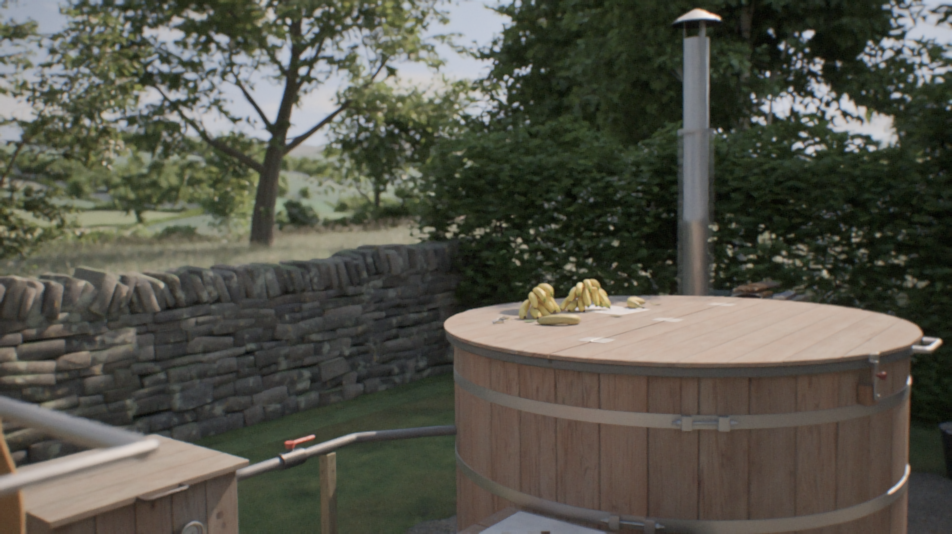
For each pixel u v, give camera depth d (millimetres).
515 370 2554
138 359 4931
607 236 6579
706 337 2667
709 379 2289
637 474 2350
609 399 2365
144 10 21058
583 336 2727
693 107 4166
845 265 5976
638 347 2501
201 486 2253
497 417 2636
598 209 6616
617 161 6719
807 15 8290
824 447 2348
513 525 2403
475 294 7244
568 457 2442
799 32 8121
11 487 841
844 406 2367
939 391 5063
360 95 22211
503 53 11903
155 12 21115
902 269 5496
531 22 12416
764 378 2290
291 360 5836
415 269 6943
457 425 2976
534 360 2459
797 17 8570
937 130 5303
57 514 1940
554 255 6583
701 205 4165
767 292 4580
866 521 2450
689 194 4209
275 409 5657
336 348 6202
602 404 2375
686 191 4224
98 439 999
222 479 2307
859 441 2406
